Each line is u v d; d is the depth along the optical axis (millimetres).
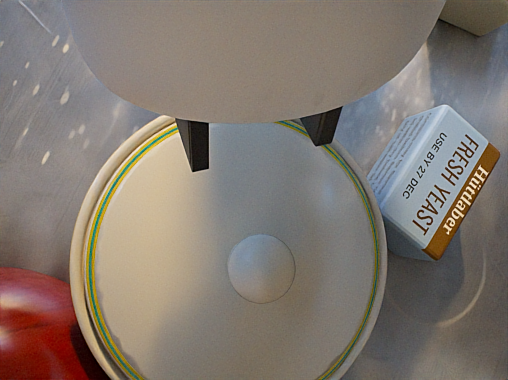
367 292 166
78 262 147
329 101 82
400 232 206
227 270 145
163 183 147
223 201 148
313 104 81
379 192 212
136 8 63
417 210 207
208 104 76
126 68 73
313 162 162
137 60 71
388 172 218
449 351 247
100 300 143
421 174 209
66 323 158
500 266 259
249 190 150
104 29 69
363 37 71
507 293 259
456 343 248
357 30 70
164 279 143
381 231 174
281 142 160
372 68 79
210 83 72
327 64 73
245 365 148
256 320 147
